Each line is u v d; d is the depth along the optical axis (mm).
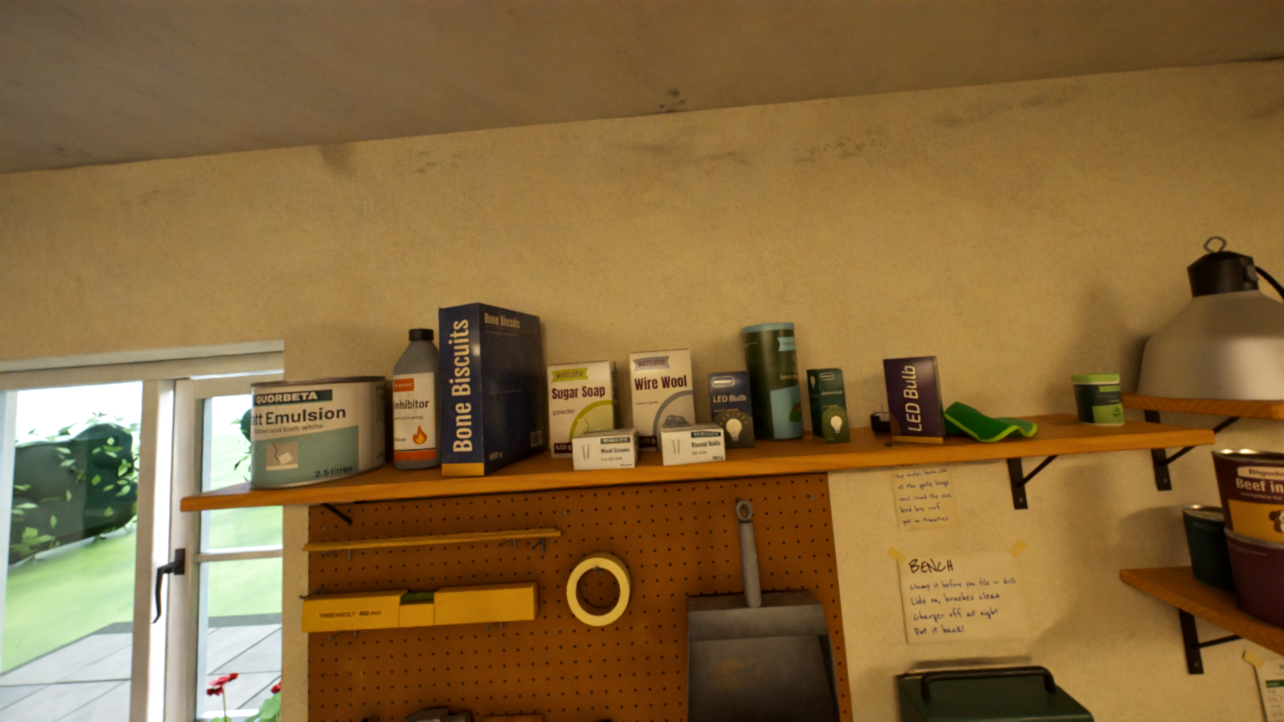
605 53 628
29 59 565
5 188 819
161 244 797
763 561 685
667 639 680
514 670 684
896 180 757
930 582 694
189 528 948
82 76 600
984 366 724
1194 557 638
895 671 686
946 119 764
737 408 612
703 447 536
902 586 695
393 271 776
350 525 714
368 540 694
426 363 639
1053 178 748
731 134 776
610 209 772
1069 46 685
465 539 671
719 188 768
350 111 715
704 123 780
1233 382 549
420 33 569
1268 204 731
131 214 804
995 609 687
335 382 604
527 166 785
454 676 687
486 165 787
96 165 817
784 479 695
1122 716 670
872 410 725
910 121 766
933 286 739
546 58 629
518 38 589
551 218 775
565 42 602
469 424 553
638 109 766
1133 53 713
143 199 806
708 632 593
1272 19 658
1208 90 752
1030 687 621
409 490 540
